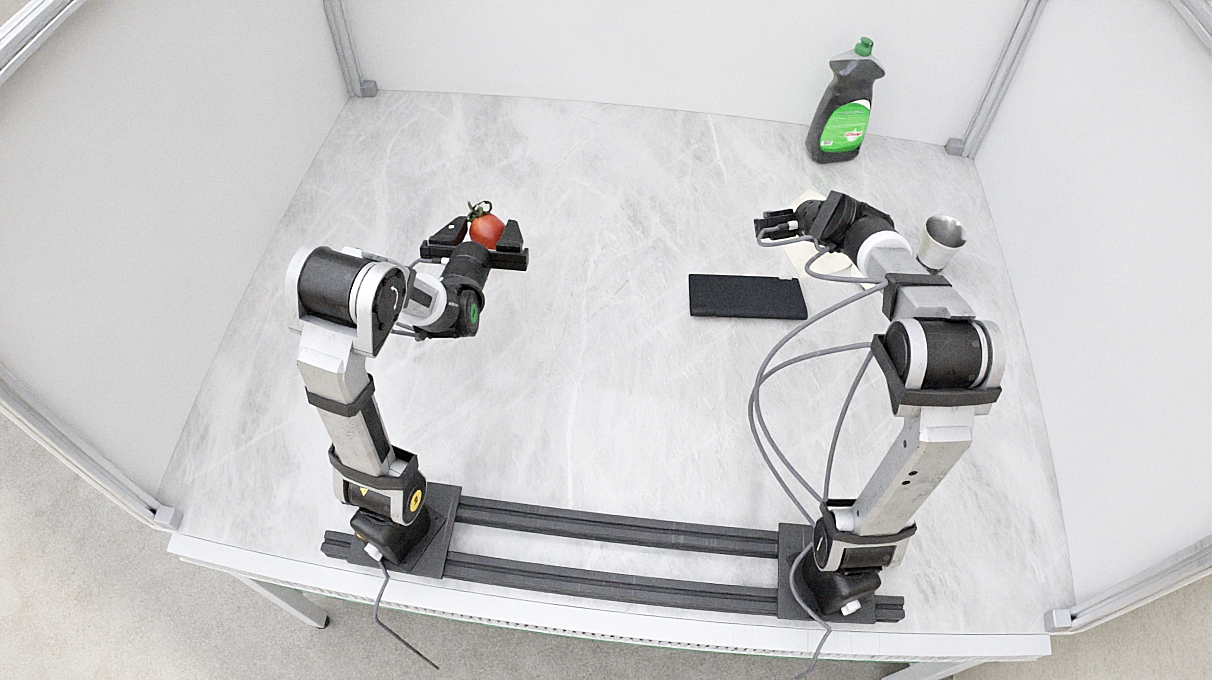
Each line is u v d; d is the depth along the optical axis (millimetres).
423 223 1242
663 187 1305
